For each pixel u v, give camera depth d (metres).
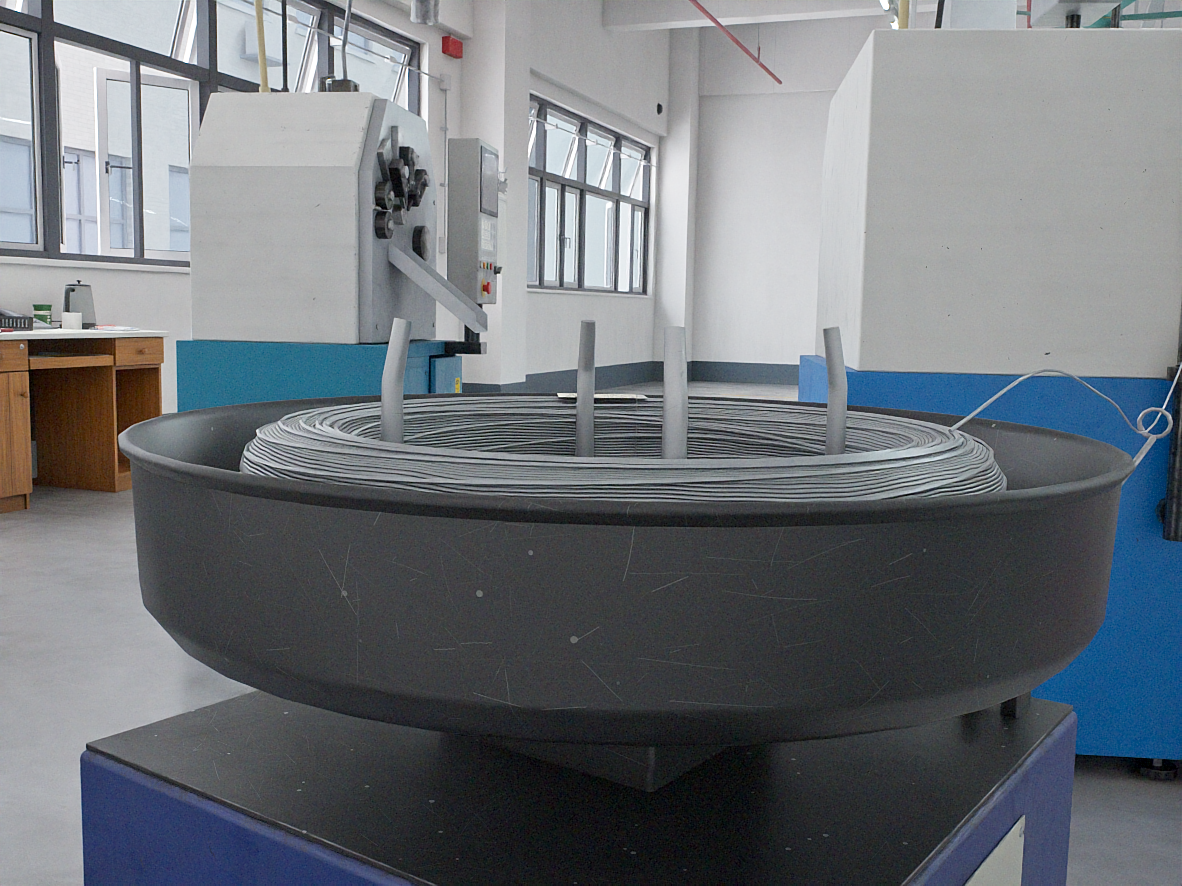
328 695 0.539
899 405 2.292
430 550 0.501
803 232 14.886
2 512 4.966
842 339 2.551
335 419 0.787
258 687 0.576
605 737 0.512
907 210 2.250
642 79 13.895
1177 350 2.233
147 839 0.718
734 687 0.501
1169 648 2.294
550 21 11.242
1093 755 2.468
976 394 2.276
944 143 2.230
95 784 0.747
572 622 0.495
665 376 0.638
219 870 0.677
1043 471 0.832
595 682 0.498
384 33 8.798
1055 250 2.232
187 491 0.575
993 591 0.542
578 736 0.513
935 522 0.516
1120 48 2.182
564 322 12.327
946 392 2.281
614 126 13.406
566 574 0.491
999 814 0.715
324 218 3.188
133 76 6.433
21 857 1.918
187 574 0.586
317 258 3.203
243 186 3.212
